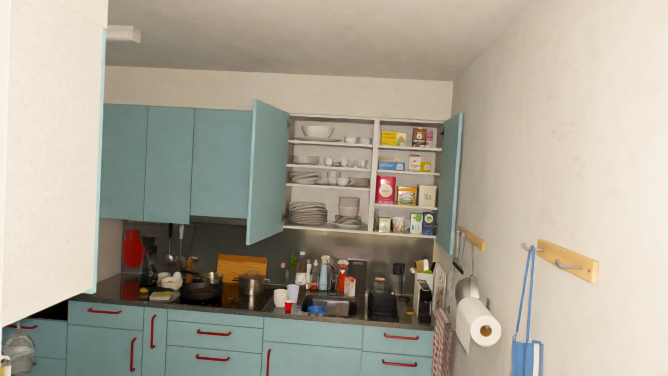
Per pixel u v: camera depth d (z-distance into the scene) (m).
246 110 2.964
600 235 0.979
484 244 1.876
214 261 3.344
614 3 0.981
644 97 0.853
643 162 0.843
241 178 2.979
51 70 1.010
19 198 0.940
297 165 2.974
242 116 2.964
